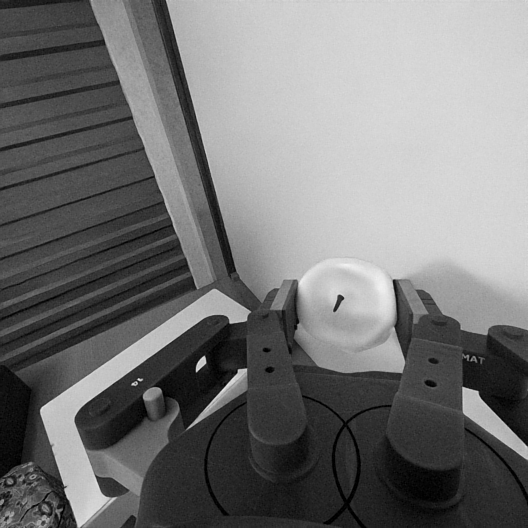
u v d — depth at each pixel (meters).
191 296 0.770
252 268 0.660
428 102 0.186
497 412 0.090
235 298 0.737
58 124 0.669
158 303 1.027
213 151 0.572
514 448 0.236
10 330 0.814
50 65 0.630
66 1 0.600
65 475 0.379
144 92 0.715
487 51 0.151
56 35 0.605
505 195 0.170
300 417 0.059
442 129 0.185
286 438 0.055
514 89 0.148
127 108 0.722
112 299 0.935
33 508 0.358
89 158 0.727
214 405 0.430
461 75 0.165
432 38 0.170
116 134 0.746
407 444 0.051
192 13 0.416
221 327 0.111
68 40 0.617
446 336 0.092
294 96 0.296
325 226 0.342
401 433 0.053
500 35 0.144
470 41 0.155
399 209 0.240
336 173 0.288
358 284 0.140
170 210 0.876
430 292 0.246
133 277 0.930
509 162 0.162
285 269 0.497
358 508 0.050
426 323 0.100
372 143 0.236
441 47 0.168
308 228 0.377
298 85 0.285
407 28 0.179
